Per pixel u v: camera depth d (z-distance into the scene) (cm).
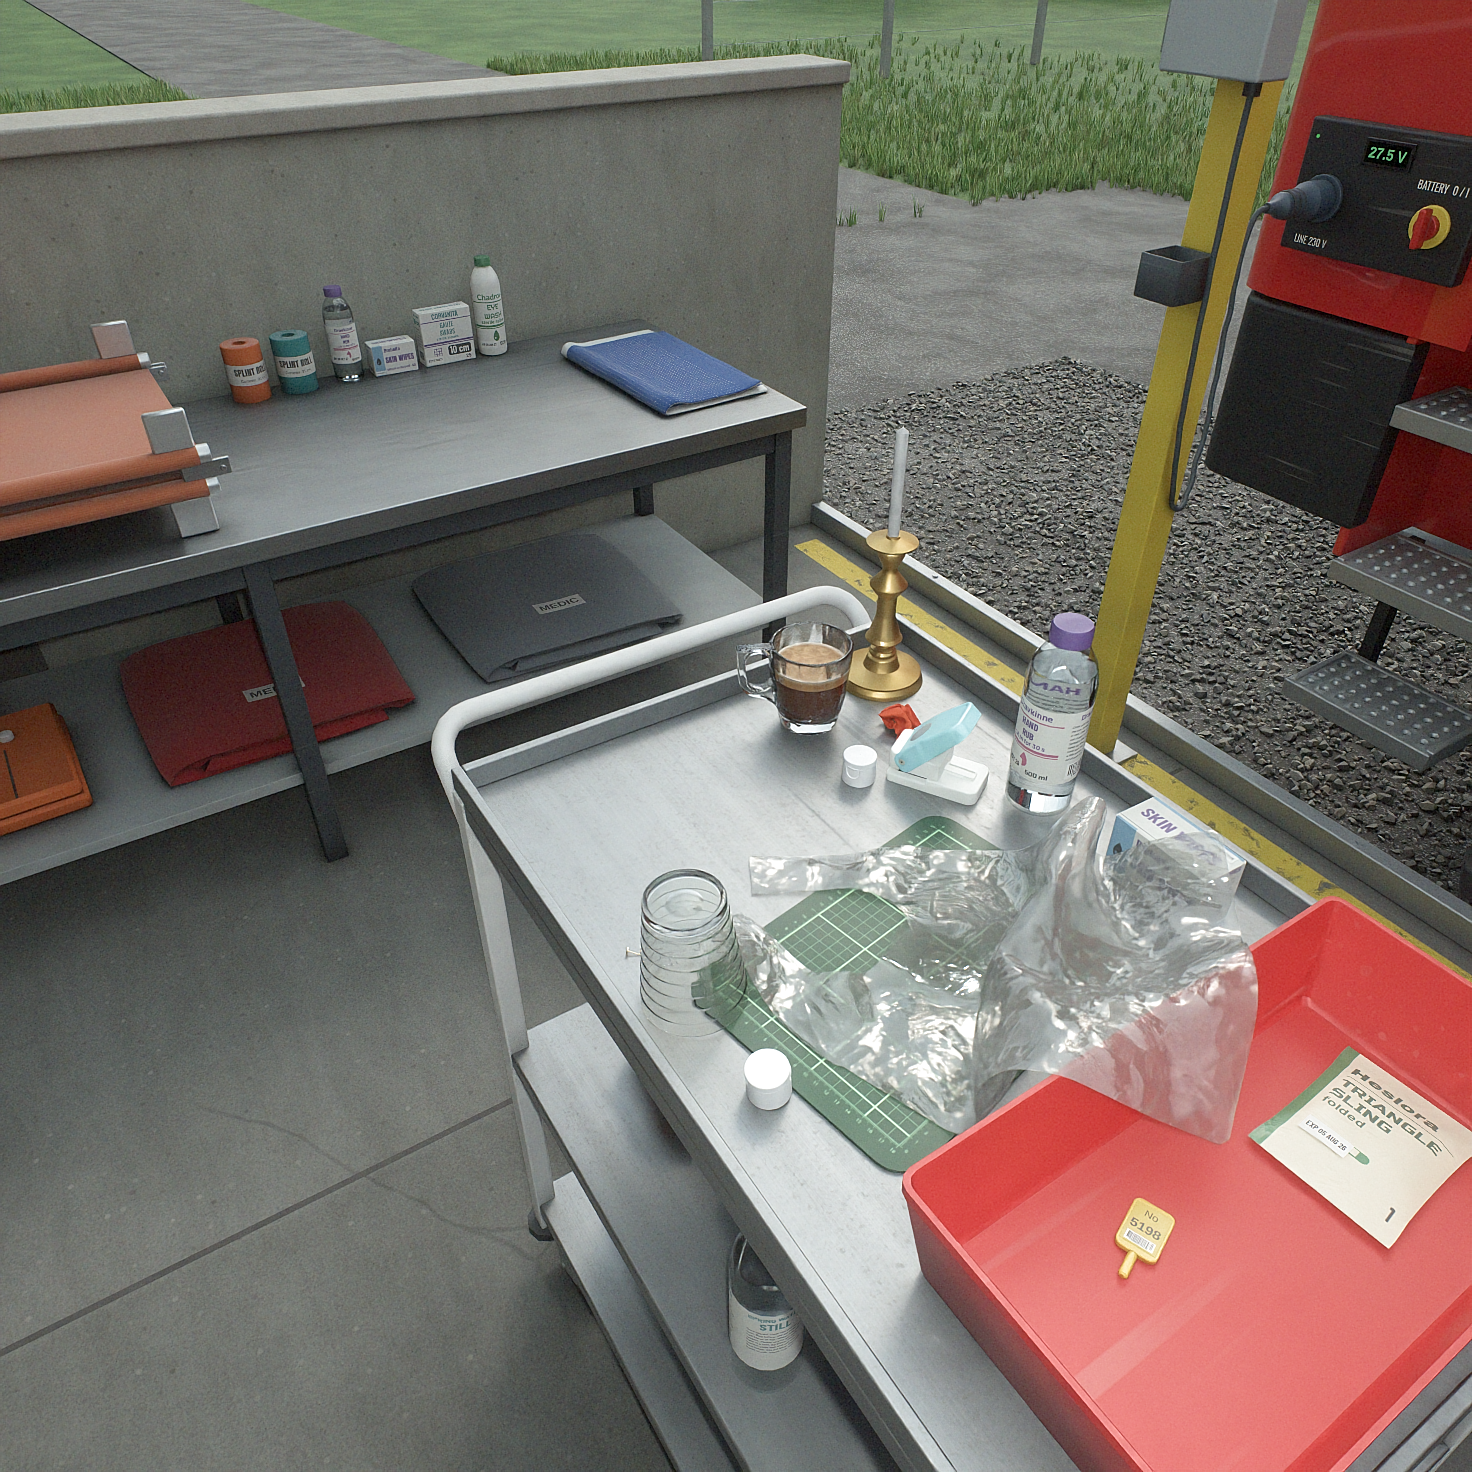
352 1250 157.1
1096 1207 70.0
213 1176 166.2
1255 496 465.4
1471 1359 63.1
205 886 214.6
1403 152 189.7
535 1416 140.0
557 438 210.5
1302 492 229.4
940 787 101.7
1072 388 568.2
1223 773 235.7
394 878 216.4
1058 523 447.9
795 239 286.5
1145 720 249.5
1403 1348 63.2
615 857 95.9
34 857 189.0
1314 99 203.4
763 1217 67.2
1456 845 296.4
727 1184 70.7
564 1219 139.7
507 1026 120.5
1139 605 222.8
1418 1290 65.9
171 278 216.9
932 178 953.9
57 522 166.0
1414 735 225.5
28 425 185.4
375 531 187.8
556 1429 138.8
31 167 196.9
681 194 263.9
